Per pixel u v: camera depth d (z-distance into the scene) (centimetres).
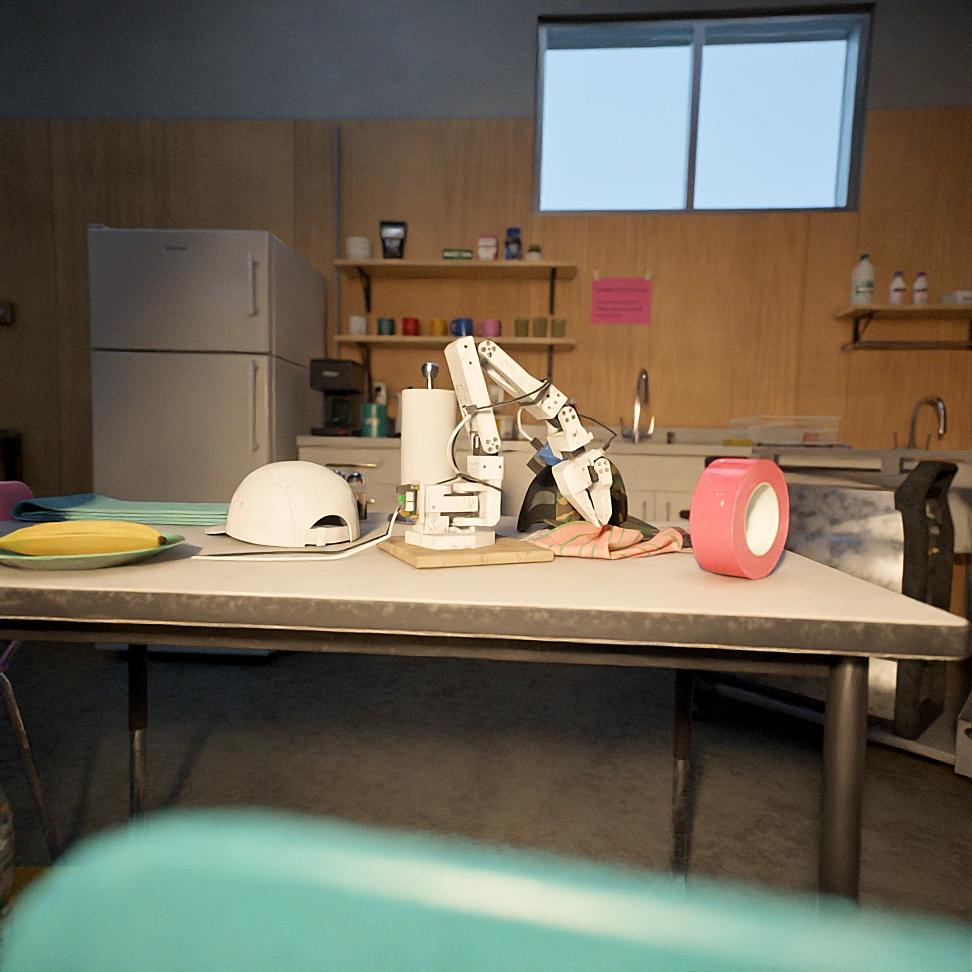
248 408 246.5
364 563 75.1
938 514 189.2
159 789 166.9
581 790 170.3
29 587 60.1
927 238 303.4
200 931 13.2
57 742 192.0
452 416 117.0
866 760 192.6
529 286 318.6
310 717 211.7
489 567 74.5
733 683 214.2
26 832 148.6
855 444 311.5
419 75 315.9
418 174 317.8
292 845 12.7
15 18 328.1
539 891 11.7
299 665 261.1
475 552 75.9
